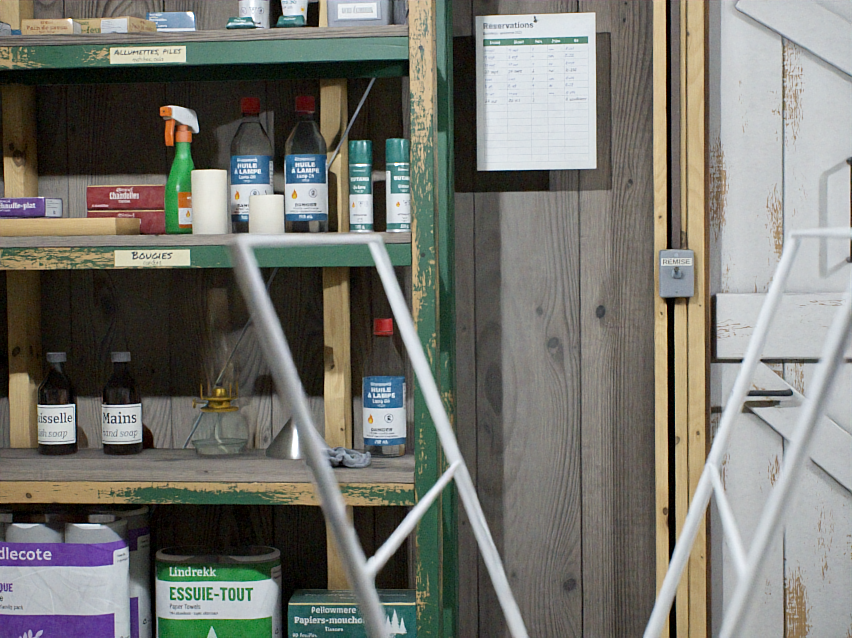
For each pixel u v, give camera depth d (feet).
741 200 10.126
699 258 9.897
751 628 10.244
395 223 9.722
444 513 9.952
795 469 3.634
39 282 10.688
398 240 9.112
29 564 9.612
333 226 10.183
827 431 10.070
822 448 10.079
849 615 10.165
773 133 10.083
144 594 10.092
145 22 9.572
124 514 9.992
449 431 5.725
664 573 10.027
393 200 9.719
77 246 9.348
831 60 9.961
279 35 9.141
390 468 9.316
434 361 9.107
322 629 9.792
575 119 9.951
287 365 3.774
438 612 9.176
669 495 10.001
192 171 9.438
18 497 9.455
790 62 10.050
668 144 9.901
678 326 9.945
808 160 10.064
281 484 9.256
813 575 10.181
